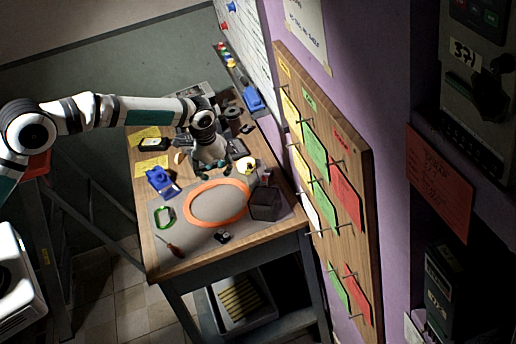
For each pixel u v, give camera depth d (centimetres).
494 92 38.8
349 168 81.2
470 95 42.3
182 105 118.0
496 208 45.3
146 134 199.4
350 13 62.5
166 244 150.5
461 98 45.1
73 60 192.8
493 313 67.8
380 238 85.2
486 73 39.0
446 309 66.0
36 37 183.3
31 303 108.2
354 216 86.5
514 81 36.1
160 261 145.6
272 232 146.1
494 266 60.8
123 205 235.8
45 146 100.3
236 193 162.2
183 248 147.9
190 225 154.8
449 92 46.8
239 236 147.3
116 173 230.4
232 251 144.7
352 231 94.9
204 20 200.0
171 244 147.2
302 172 121.4
